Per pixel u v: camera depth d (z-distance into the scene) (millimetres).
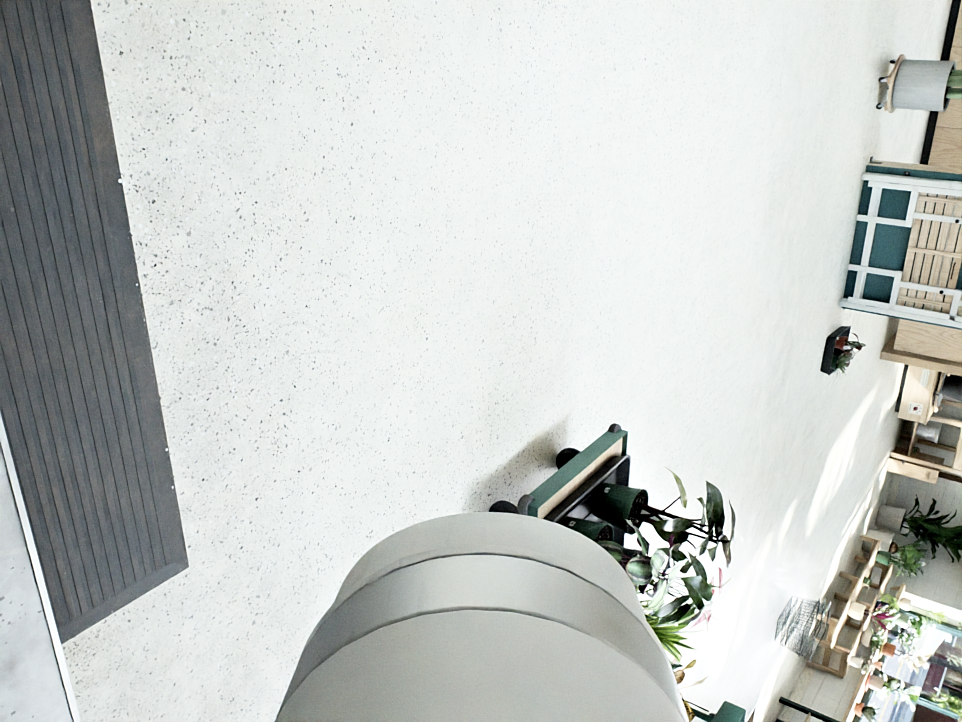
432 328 2213
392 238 2004
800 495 6462
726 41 3320
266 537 1896
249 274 1684
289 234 1744
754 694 6824
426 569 158
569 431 3004
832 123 4793
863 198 5761
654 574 2399
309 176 1751
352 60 1772
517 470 2763
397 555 198
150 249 1494
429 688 123
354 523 2140
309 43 1671
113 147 1394
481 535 199
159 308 1536
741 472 4960
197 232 1564
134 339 1506
